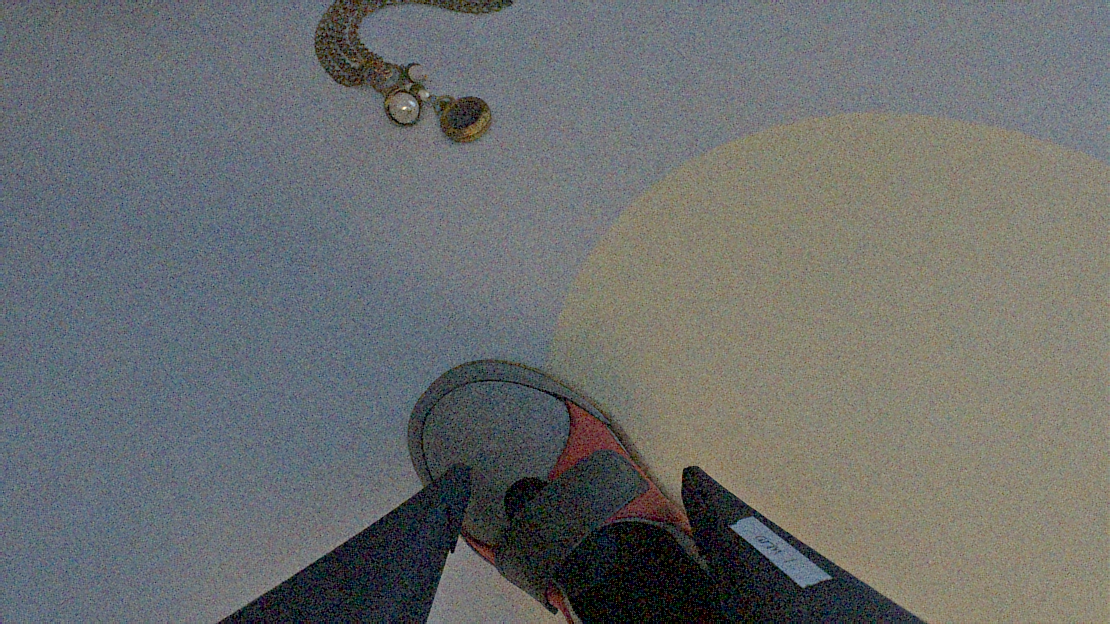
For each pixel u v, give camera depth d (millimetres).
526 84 244
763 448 157
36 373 232
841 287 173
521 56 253
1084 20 197
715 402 165
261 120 275
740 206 193
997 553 134
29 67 357
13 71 360
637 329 181
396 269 214
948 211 176
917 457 147
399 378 192
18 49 373
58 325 242
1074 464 138
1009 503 138
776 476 153
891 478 146
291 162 255
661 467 160
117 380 220
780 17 229
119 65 331
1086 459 138
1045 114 184
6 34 389
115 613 176
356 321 207
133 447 204
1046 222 167
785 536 99
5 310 254
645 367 175
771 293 177
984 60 198
